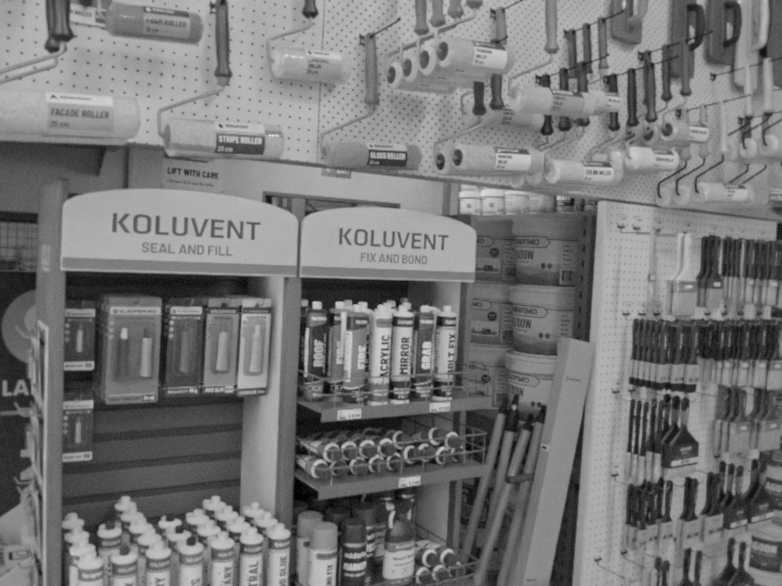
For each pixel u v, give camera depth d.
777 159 2.393
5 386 2.479
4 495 2.498
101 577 1.440
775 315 3.932
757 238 2.748
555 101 1.821
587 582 2.388
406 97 1.899
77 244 1.460
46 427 1.526
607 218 2.309
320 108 1.776
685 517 2.458
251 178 6.234
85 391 1.636
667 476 2.363
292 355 1.739
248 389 1.785
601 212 2.317
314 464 1.725
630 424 2.322
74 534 1.559
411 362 1.879
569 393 2.285
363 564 1.751
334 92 1.792
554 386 2.292
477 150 1.777
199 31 1.479
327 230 1.748
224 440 1.966
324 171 6.580
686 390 2.333
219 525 1.731
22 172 5.312
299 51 1.664
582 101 1.869
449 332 1.832
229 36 1.599
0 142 5.221
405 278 1.871
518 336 2.755
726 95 2.593
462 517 3.050
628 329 2.401
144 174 5.771
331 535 1.702
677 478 2.594
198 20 1.475
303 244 1.719
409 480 1.782
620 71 2.302
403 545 1.852
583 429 2.439
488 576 3.017
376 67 1.800
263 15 1.684
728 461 2.751
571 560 2.459
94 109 1.287
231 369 1.757
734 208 2.659
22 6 1.423
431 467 1.874
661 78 2.270
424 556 1.918
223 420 1.961
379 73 1.853
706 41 2.516
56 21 1.274
